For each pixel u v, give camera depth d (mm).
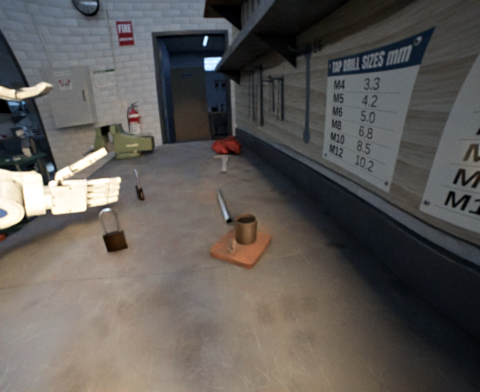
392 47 248
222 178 726
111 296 281
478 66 181
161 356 205
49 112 2650
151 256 368
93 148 1101
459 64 191
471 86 184
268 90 741
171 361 200
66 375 186
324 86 417
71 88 2466
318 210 496
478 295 197
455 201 201
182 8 2482
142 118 2951
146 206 554
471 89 184
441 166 210
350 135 364
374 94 290
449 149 202
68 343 214
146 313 258
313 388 170
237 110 1282
